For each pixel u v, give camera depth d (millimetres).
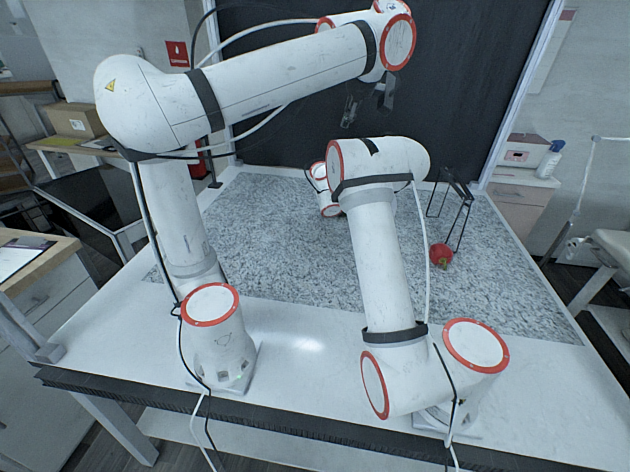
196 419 1164
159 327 803
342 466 1055
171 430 1130
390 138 587
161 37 1927
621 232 1579
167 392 667
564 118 1793
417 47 1288
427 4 1197
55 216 1612
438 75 1332
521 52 1238
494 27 1203
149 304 867
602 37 1547
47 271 942
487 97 1358
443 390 495
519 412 653
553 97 1740
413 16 1221
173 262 627
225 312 574
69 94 2285
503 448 595
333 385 689
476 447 598
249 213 1297
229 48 1406
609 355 1721
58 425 1106
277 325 821
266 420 626
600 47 1572
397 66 489
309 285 950
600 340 1804
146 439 1143
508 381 710
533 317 872
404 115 1463
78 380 682
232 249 1088
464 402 556
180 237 584
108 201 1494
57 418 1098
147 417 1165
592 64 1619
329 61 425
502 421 637
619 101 1695
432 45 1277
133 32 1940
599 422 642
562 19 1530
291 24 1314
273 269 1006
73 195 1533
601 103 1716
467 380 506
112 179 1699
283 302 889
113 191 1582
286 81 405
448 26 1225
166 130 362
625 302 2057
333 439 621
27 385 974
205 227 1198
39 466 1052
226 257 1050
